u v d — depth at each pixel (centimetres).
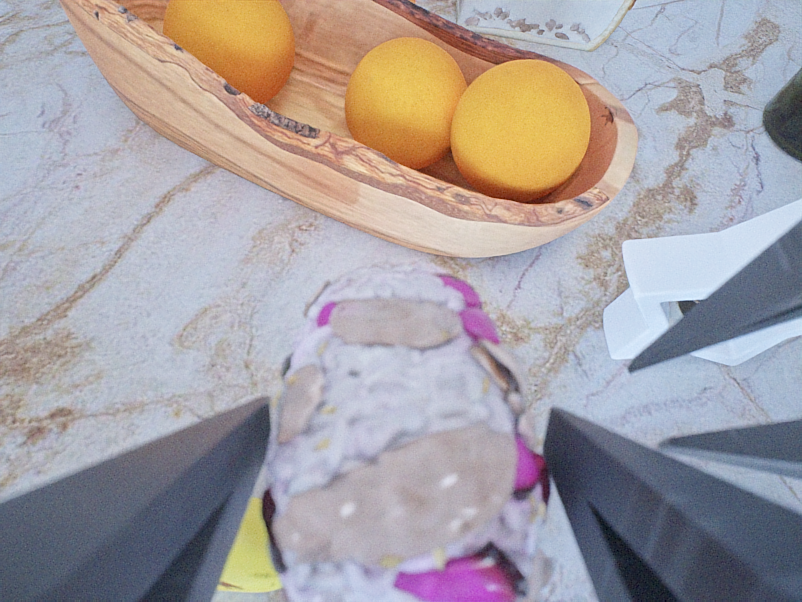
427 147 31.3
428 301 9.9
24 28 37.9
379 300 10.0
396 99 29.7
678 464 7.2
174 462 6.6
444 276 11.1
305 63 37.9
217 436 7.5
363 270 11.6
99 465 6.4
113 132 34.8
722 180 41.0
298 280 31.6
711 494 6.3
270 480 8.4
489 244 29.9
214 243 32.0
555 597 25.6
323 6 35.2
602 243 36.4
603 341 32.7
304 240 33.0
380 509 7.0
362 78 30.7
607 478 7.5
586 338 32.6
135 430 26.4
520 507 7.6
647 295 25.4
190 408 27.2
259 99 32.9
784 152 43.6
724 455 9.1
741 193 40.6
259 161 30.5
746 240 25.2
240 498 8.4
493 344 9.4
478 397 8.2
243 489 8.5
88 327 28.5
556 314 33.1
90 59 37.4
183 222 32.4
